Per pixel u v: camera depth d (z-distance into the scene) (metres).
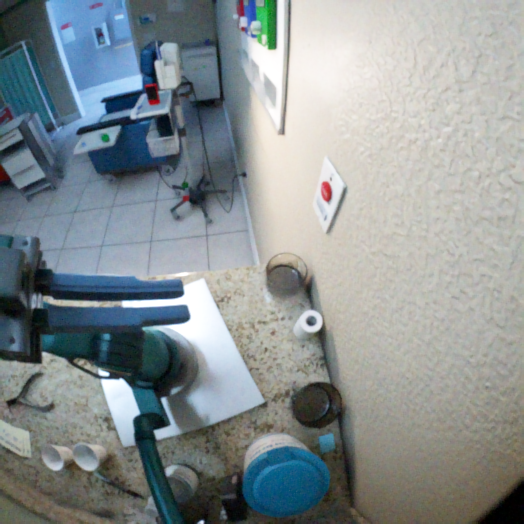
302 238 0.547
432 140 0.146
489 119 0.086
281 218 0.740
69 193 2.193
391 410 0.183
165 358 0.318
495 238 0.093
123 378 0.246
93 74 4.196
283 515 0.123
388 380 0.204
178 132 1.433
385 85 0.189
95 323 0.123
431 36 0.111
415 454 0.111
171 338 0.374
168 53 1.010
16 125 1.625
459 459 0.055
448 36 0.095
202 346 0.440
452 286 0.133
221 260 1.613
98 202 2.067
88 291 0.135
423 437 0.113
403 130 0.180
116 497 0.194
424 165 0.161
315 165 0.418
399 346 0.196
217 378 0.394
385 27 0.157
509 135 0.073
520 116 0.061
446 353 0.126
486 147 0.094
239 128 1.631
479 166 0.103
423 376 0.147
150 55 1.495
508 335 0.068
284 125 0.571
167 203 2.001
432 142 0.147
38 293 0.124
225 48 1.834
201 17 2.690
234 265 1.582
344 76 0.260
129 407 0.345
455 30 0.086
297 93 0.441
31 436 0.249
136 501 0.196
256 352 0.435
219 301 0.517
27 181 2.006
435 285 0.154
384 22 0.156
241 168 1.869
